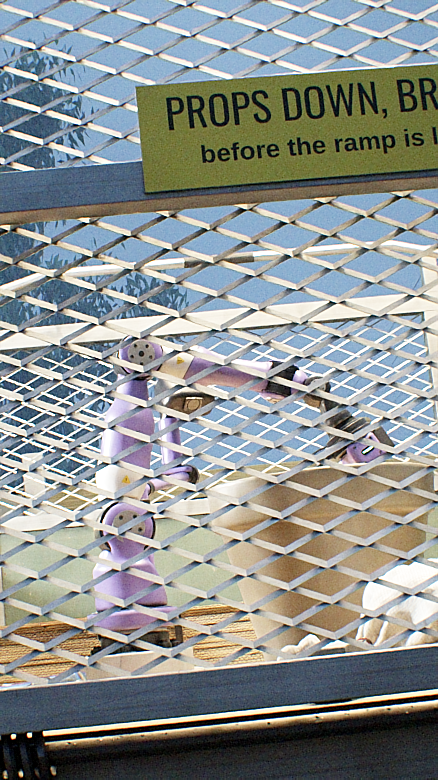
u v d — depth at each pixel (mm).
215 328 1059
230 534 1035
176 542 3005
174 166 1043
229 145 1048
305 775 1024
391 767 1028
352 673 991
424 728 1033
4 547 2989
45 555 2990
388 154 1052
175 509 3011
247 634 2412
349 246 2549
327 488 1044
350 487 1504
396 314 3107
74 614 2972
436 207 1081
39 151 49809
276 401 2039
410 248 2553
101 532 1934
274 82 1057
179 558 3000
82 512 1034
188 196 1043
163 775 1020
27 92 49668
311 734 1007
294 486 1043
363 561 1514
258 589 1551
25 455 4347
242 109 1053
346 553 1037
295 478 1507
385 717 1009
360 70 1061
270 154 1048
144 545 1938
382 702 1034
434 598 1034
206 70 1092
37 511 4321
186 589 1028
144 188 1040
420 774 1028
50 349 1051
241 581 1580
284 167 1047
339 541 1508
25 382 47188
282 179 1045
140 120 1048
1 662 2483
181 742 1001
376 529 1517
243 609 1026
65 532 2999
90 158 1077
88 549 1029
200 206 1068
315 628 1028
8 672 1013
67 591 2979
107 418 1981
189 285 1064
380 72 1062
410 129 1056
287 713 1030
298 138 1051
